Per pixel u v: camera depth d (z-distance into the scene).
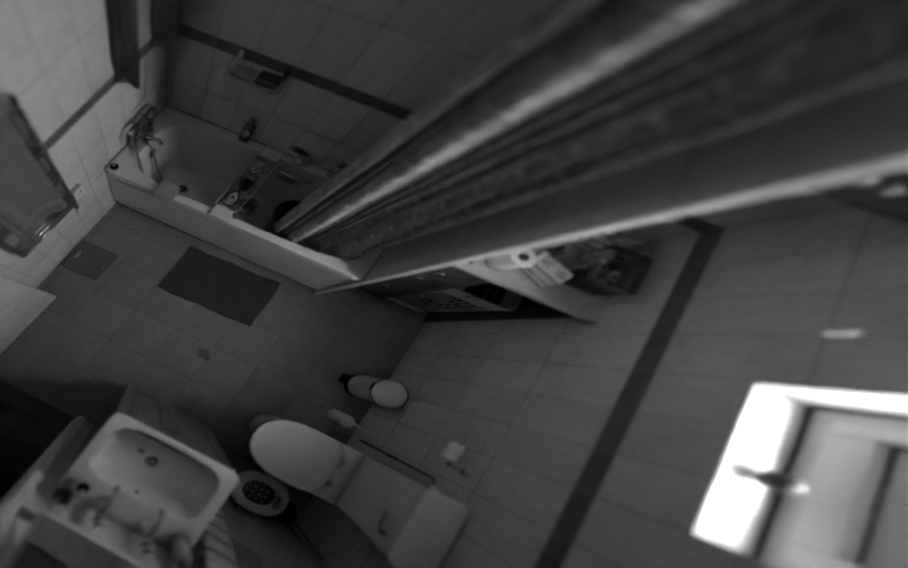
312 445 1.586
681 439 0.935
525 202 1.074
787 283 0.972
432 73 1.145
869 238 0.904
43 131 1.224
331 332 2.160
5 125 0.928
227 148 1.956
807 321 0.895
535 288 1.352
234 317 2.172
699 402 0.955
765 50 0.483
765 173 0.594
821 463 0.809
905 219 0.765
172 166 2.221
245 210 2.112
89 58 1.161
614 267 1.330
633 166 0.832
